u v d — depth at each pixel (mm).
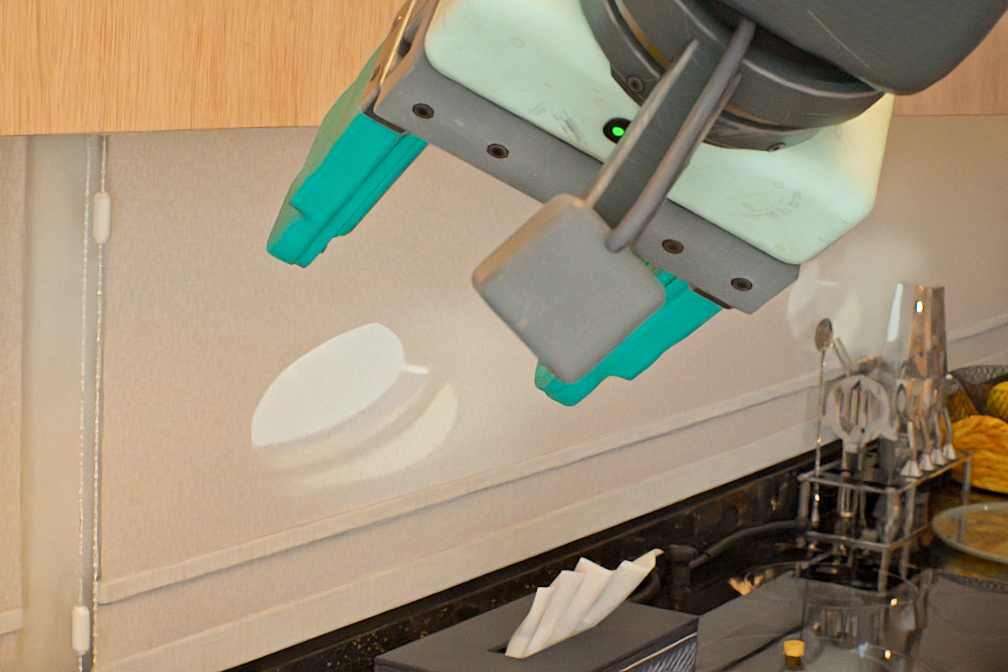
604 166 358
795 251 422
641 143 358
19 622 1266
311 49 1135
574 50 391
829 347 2278
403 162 448
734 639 1863
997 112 2220
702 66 366
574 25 390
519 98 404
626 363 488
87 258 1349
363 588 1616
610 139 407
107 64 992
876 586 2070
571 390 503
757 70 367
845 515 2372
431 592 1706
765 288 436
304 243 480
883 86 369
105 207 1256
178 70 1039
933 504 2467
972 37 361
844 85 376
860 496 2286
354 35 1169
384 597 1644
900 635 1897
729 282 437
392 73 421
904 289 2429
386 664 1486
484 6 387
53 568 1354
